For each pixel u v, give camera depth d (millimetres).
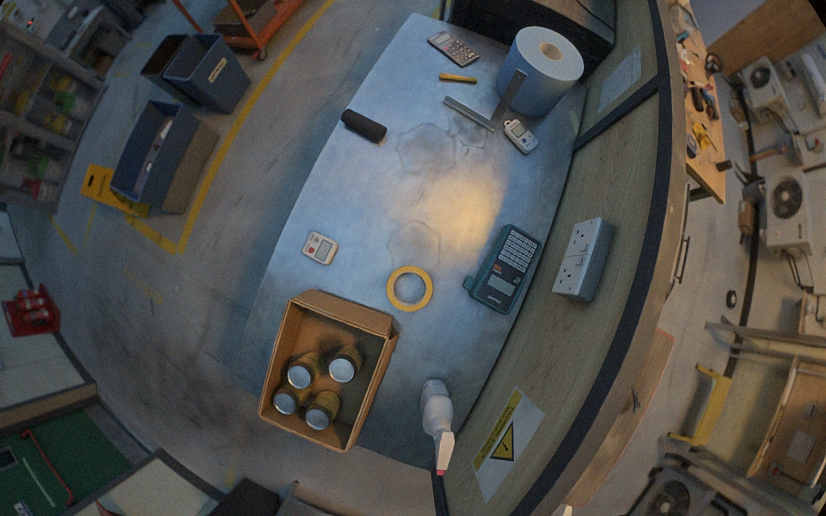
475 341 710
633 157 428
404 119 731
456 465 612
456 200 723
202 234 1584
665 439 1461
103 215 1591
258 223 1586
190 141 1377
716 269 1578
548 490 288
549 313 567
